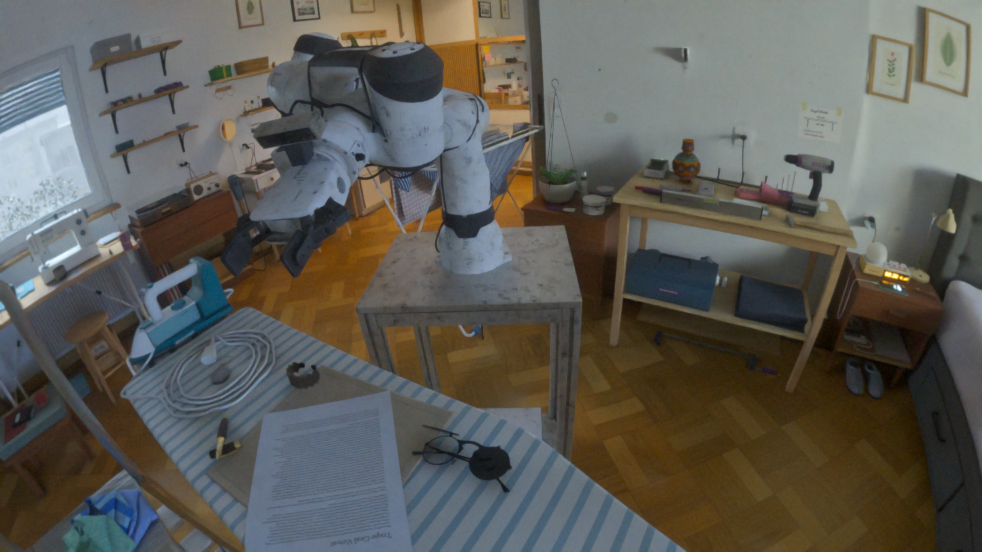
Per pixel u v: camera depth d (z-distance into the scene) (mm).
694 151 1905
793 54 1427
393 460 539
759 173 1773
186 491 1408
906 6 1031
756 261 1976
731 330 2056
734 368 1836
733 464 1391
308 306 2634
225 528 1279
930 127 1213
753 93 1616
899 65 1178
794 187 1702
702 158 1899
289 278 3002
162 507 757
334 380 686
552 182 2146
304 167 483
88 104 1961
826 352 1823
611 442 1574
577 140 2216
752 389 1703
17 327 349
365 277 2912
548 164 2382
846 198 1617
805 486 1234
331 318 2493
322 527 448
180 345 827
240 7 2692
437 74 487
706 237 2077
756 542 1104
